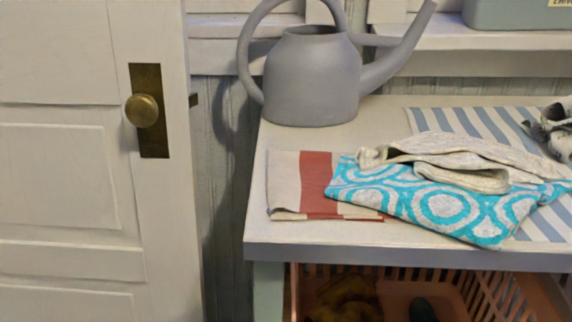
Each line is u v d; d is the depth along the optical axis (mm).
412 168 671
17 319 1205
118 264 1062
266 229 611
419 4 930
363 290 1011
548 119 768
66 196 989
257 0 952
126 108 807
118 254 1046
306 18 889
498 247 552
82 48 817
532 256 572
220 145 1055
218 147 1058
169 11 768
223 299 1292
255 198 669
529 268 581
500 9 805
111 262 1061
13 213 1029
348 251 592
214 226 1169
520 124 834
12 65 848
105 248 1044
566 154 707
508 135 802
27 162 957
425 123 845
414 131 820
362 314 981
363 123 855
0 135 932
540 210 628
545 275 838
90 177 958
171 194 948
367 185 648
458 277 1183
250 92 849
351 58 799
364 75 829
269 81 827
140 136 887
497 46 820
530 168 660
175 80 826
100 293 1124
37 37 816
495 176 611
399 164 682
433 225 586
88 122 900
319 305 1058
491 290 947
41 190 989
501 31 825
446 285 1114
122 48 808
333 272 1210
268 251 604
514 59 896
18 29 813
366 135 817
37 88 865
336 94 814
